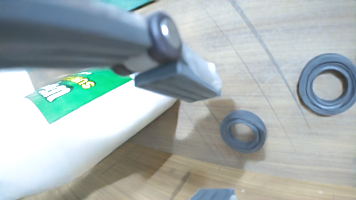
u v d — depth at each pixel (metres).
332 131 0.099
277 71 0.106
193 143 0.182
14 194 0.069
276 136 0.126
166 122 0.191
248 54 0.112
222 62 0.126
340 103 0.085
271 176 0.142
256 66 0.113
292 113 0.112
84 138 0.088
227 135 0.145
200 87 0.057
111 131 0.102
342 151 0.099
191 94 0.062
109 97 0.103
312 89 0.092
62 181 0.083
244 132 0.141
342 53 0.078
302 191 0.117
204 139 0.170
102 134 0.097
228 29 0.112
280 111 0.116
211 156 0.176
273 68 0.107
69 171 0.084
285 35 0.094
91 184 0.187
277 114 0.119
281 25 0.092
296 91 0.104
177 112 0.175
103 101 0.100
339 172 0.105
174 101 0.156
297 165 0.125
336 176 0.107
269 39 0.100
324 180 0.115
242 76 0.122
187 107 0.164
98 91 0.101
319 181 0.118
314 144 0.110
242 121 0.131
